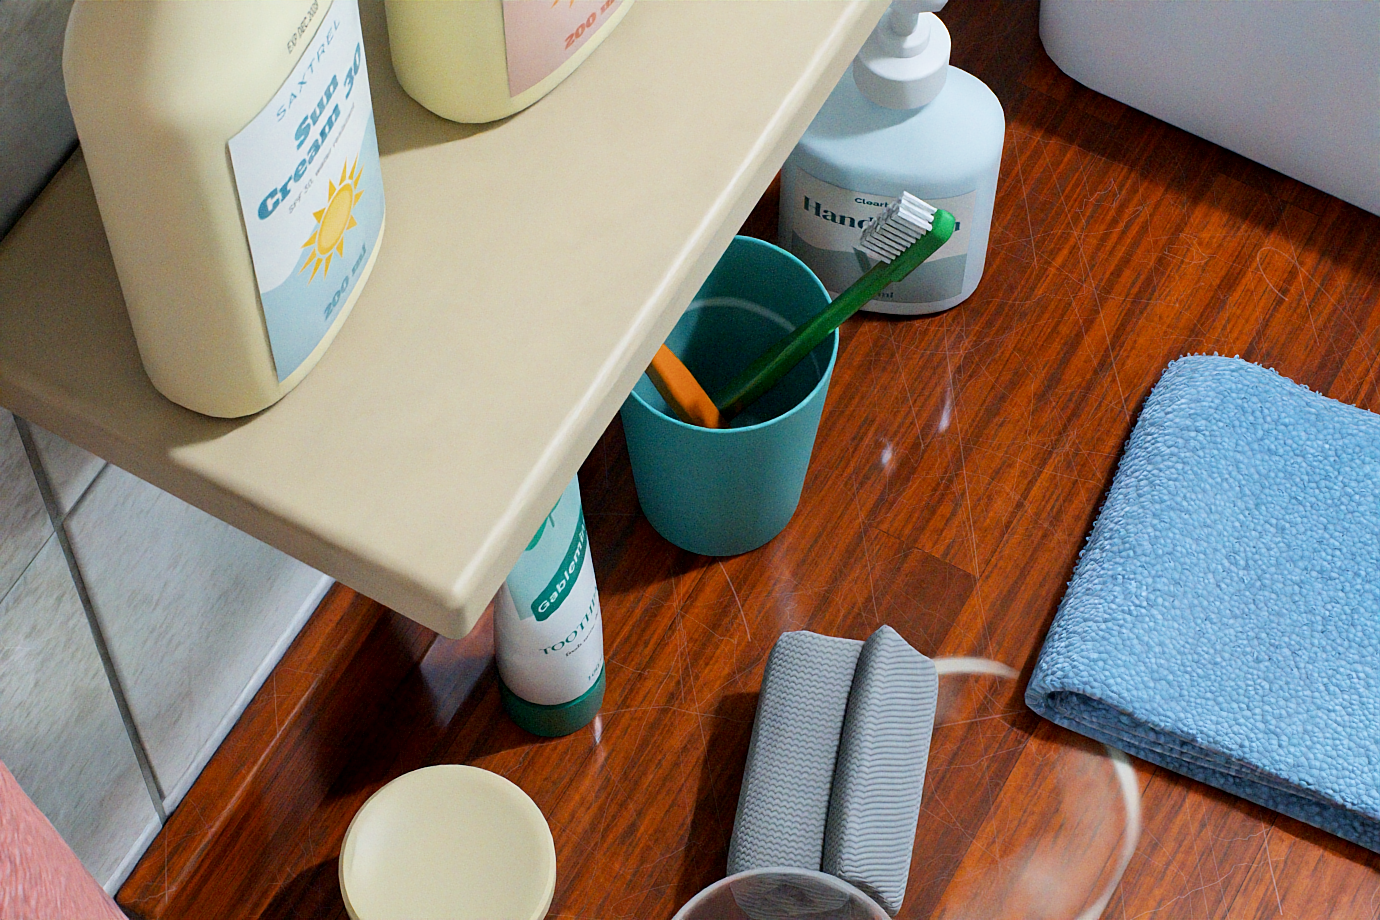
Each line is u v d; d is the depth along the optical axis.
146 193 0.576
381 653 0.994
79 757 0.851
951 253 1.066
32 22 0.650
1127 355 1.095
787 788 0.964
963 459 1.073
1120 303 1.106
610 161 0.684
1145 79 1.123
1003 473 1.071
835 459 1.073
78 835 0.875
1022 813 1.008
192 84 0.555
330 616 0.964
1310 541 1.035
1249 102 1.102
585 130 0.688
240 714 0.951
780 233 1.092
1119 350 1.096
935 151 1.023
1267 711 1.001
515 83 0.676
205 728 0.929
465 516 0.640
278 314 0.624
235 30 0.555
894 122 1.018
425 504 0.641
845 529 1.060
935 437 1.078
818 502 1.065
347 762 1.012
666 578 1.050
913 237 0.918
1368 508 1.041
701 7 0.705
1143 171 1.134
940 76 1.004
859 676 0.978
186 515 0.843
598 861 0.999
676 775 1.014
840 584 1.049
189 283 0.602
